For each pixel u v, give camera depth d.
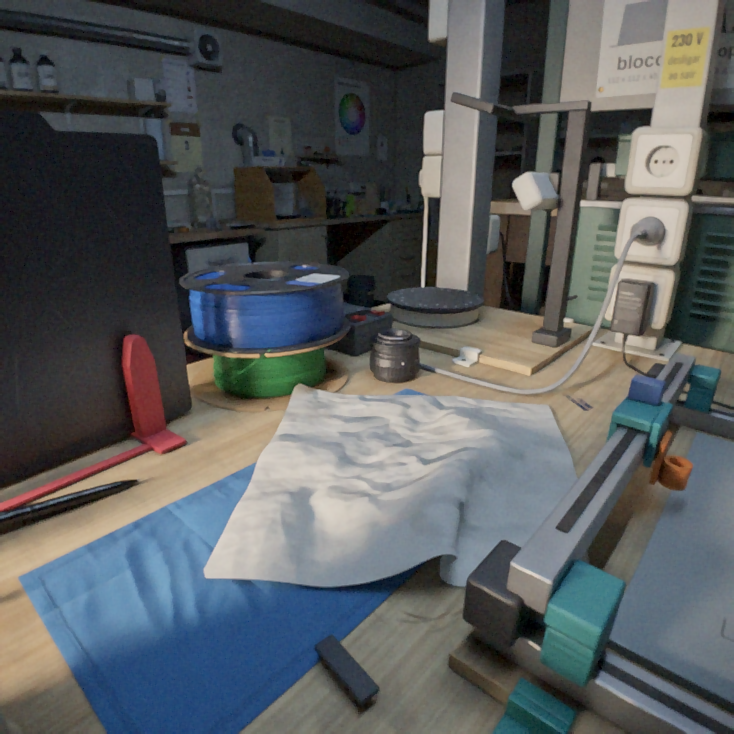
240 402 0.538
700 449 0.409
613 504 0.270
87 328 0.408
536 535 0.225
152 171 0.420
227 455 0.438
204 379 0.601
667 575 0.274
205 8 2.669
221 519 0.352
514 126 3.625
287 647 0.253
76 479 0.393
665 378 0.404
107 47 2.484
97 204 0.390
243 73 3.123
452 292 0.873
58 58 2.329
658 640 0.233
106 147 0.384
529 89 3.163
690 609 0.250
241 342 0.507
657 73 0.758
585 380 0.605
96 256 0.400
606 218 0.903
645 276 0.641
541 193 0.602
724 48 0.688
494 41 0.865
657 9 0.730
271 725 0.214
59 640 0.252
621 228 0.644
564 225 0.647
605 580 0.207
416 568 0.307
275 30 3.117
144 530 0.340
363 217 3.407
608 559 0.297
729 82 0.697
